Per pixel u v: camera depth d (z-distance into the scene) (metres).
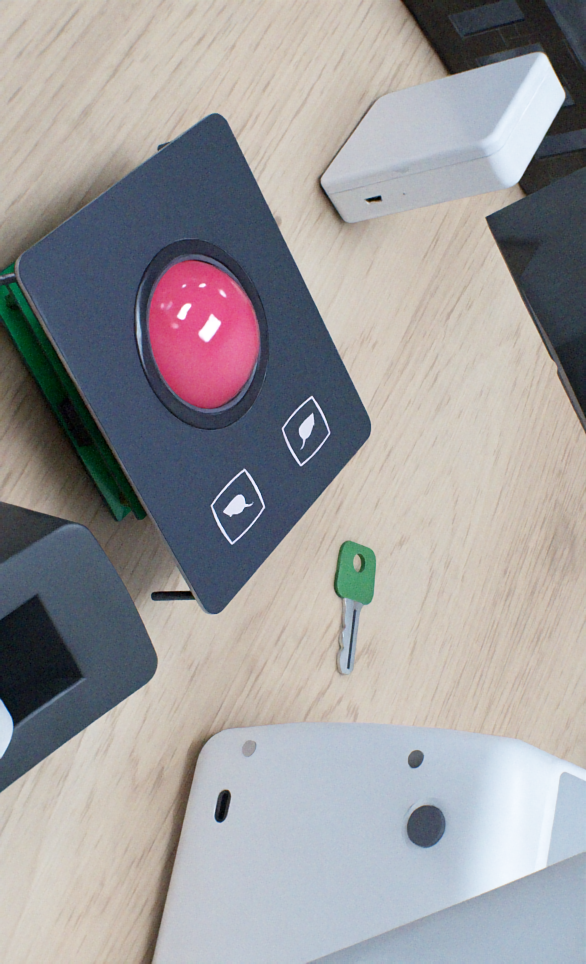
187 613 0.488
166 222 0.433
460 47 0.620
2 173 0.440
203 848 0.460
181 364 0.427
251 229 0.463
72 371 0.401
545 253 0.060
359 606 0.556
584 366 0.054
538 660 0.657
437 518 0.604
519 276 0.063
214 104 0.517
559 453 0.685
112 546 0.465
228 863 0.451
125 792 0.460
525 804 0.404
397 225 0.598
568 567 0.684
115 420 0.412
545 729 0.658
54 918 0.434
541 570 0.665
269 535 0.458
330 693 0.543
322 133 0.564
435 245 0.618
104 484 0.458
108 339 0.412
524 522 0.656
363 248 0.579
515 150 0.516
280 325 0.470
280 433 0.466
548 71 0.540
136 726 0.467
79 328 0.404
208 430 0.441
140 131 0.488
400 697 0.576
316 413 0.481
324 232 0.560
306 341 0.479
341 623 0.551
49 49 0.458
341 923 0.416
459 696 0.607
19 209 0.445
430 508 0.601
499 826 0.400
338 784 0.437
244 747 0.467
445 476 0.611
